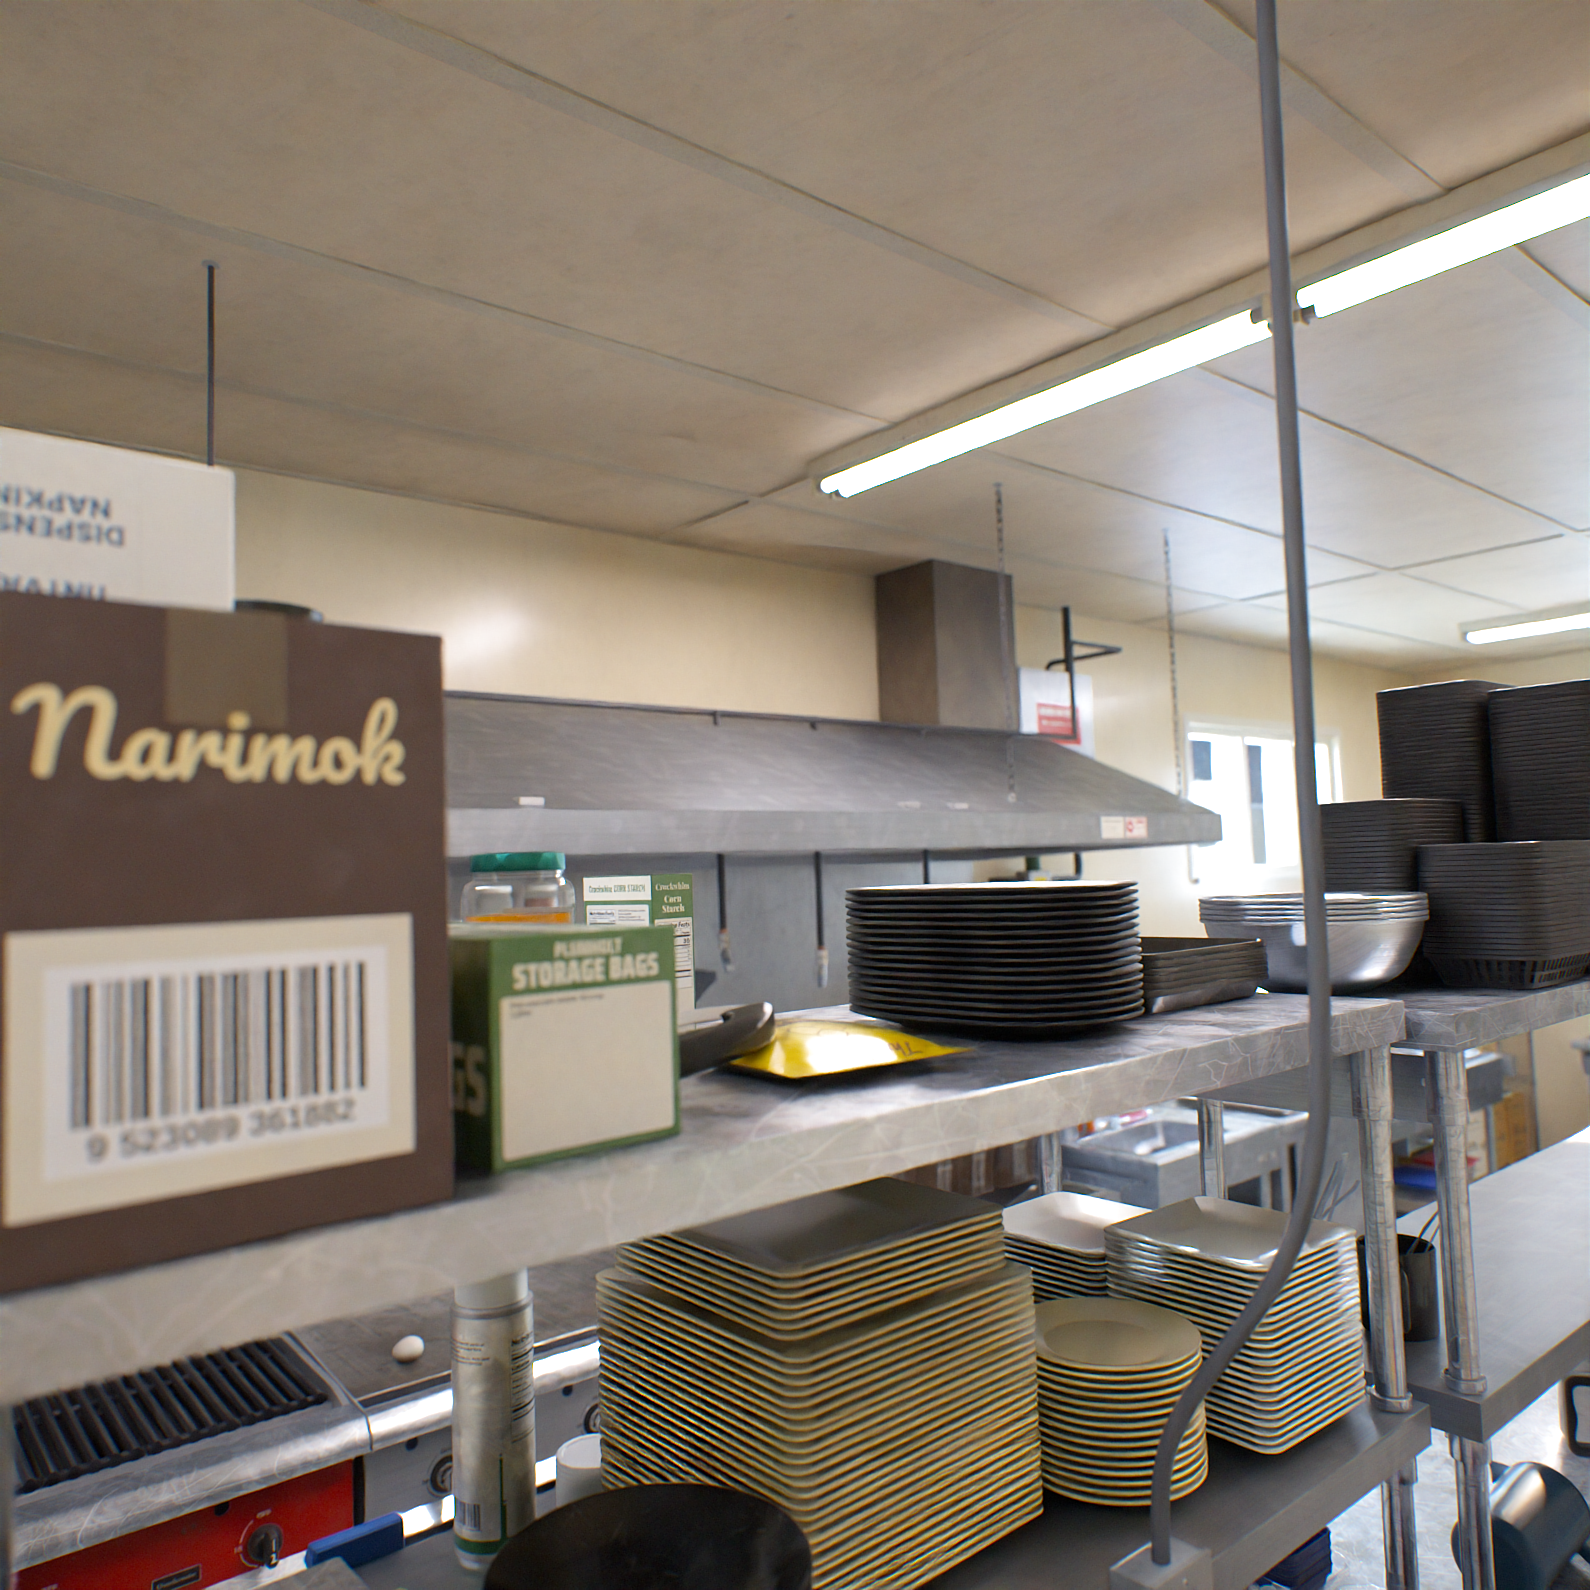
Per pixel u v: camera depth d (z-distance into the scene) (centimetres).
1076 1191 357.7
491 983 63.1
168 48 146.8
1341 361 252.5
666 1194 64.4
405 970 56.8
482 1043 63.5
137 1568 183.3
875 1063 85.4
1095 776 381.2
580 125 164.5
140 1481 182.8
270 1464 191.5
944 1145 78.1
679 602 372.9
